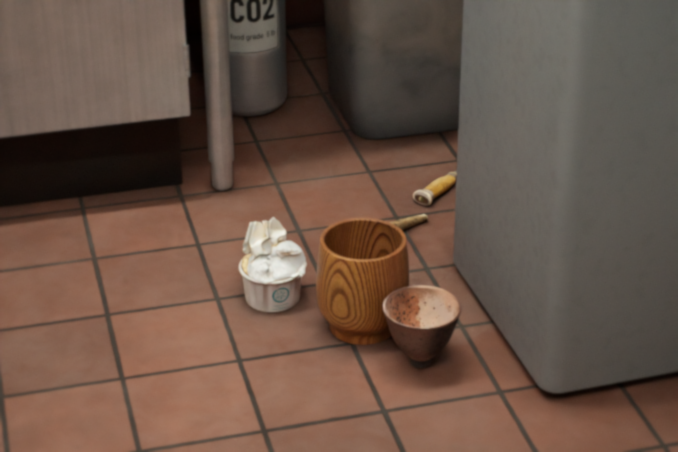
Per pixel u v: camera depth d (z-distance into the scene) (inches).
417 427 71.60
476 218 78.55
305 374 75.35
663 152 67.51
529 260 72.02
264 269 78.88
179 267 84.22
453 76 96.66
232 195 91.45
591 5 62.72
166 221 88.71
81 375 75.30
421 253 85.49
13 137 88.18
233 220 88.80
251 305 80.55
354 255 79.32
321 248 75.91
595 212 68.06
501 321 77.13
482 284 79.16
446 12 94.06
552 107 66.56
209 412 72.65
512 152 72.11
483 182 76.70
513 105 71.09
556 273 69.58
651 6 63.55
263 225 79.72
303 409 72.84
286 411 72.70
